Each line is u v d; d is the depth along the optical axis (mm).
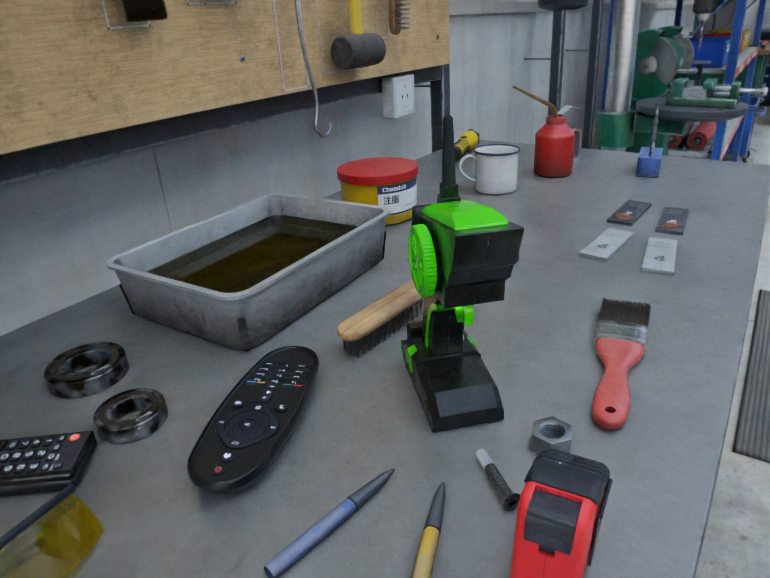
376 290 724
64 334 662
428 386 482
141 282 638
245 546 377
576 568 304
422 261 405
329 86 1075
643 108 1519
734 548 1298
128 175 924
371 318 584
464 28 1736
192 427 494
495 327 624
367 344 601
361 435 474
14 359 614
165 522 398
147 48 719
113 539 386
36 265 829
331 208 833
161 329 660
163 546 379
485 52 1884
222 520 398
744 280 694
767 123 5890
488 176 1058
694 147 2589
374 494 414
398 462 443
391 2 1066
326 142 1317
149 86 733
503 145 1104
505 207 1001
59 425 504
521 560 320
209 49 797
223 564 364
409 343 539
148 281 629
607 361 530
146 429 482
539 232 881
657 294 673
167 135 811
